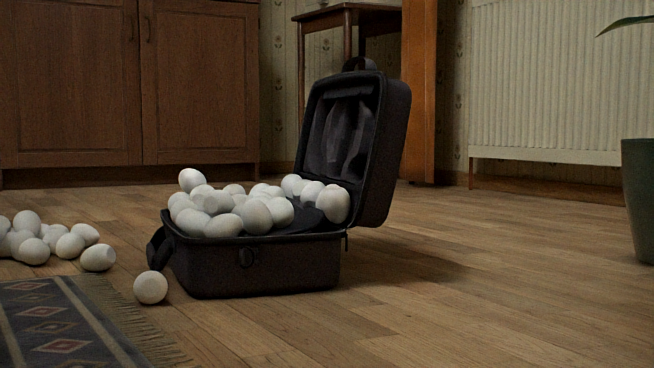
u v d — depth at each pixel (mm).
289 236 1149
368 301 1125
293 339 931
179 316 1042
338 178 1400
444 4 3148
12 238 1458
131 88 2991
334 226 1248
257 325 994
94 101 2933
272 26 3750
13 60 2801
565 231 1848
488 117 2746
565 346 915
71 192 2799
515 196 2685
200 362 847
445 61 3153
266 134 3777
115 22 2948
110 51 2946
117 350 877
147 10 2998
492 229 1874
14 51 2800
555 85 2449
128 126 2996
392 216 2116
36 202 2466
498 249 1585
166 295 1166
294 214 1319
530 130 2551
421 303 1115
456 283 1253
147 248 1335
